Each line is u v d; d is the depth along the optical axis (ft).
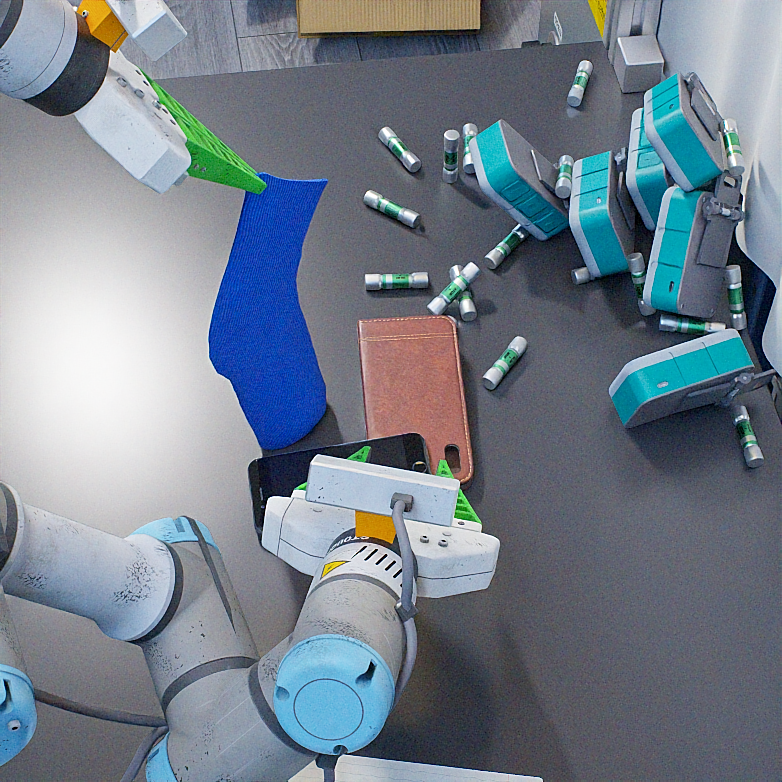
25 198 4.831
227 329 3.805
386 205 4.769
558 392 4.393
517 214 4.608
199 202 4.826
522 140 4.660
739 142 4.403
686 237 4.354
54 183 4.871
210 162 3.363
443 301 4.524
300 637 2.952
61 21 2.983
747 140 4.727
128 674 3.858
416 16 8.500
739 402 4.376
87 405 4.354
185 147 3.127
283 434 4.219
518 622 3.953
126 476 4.212
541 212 4.617
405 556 3.057
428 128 5.031
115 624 3.133
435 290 4.617
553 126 5.040
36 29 2.934
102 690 3.831
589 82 5.167
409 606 3.090
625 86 5.111
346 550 3.239
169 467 4.230
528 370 4.439
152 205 4.817
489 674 3.865
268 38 8.870
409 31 8.867
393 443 4.178
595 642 3.920
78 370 4.428
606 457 4.260
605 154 4.631
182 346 4.483
